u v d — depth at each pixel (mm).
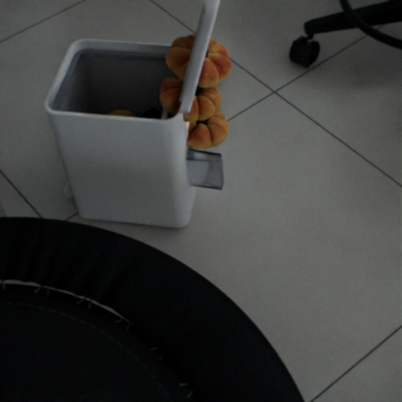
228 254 1475
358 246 1470
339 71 1794
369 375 1298
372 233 1488
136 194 1453
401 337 1340
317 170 1600
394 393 1275
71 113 1312
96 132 1332
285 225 1512
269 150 1644
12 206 1583
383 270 1432
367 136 1655
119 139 1340
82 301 1166
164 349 1092
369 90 1747
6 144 1700
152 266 1180
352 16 1694
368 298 1395
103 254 1200
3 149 1690
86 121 1315
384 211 1521
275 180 1589
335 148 1638
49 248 1210
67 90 1394
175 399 1055
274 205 1546
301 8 1956
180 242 1500
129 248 1205
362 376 1297
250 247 1483
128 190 1448
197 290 1148
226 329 1101
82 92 1499
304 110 1717
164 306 1131
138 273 1169
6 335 1136
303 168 1606
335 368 1309
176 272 1172
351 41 1862
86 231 1234
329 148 1639
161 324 1114
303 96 1746
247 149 1650
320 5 1960
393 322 1360
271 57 1840
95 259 1196
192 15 1962
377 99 1727
